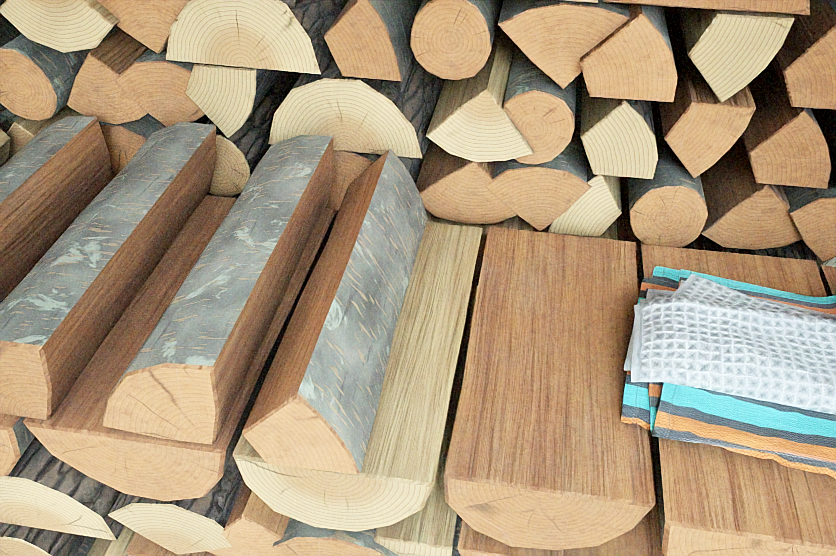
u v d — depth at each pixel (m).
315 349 0.529
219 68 0.760
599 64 0.685
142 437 0.567
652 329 0.614
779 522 0.515
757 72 0.674
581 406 0.594
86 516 0.655
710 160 0.738
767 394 0.567
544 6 0.675
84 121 0.777
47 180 0.718
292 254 0.683
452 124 0.753
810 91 0.681
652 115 0.800
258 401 0.547
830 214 0.749
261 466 0.555
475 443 0.565
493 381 0.615
